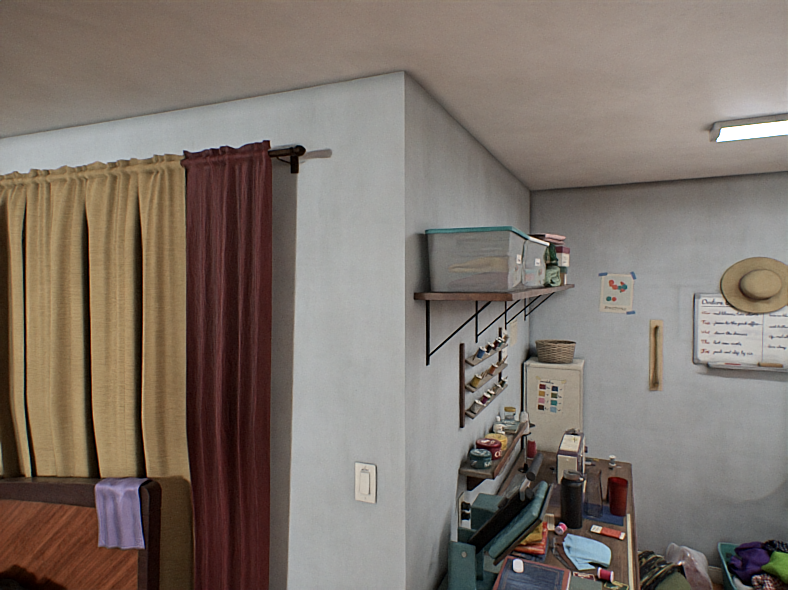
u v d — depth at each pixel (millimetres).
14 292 2002
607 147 2354
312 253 1615
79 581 1792
